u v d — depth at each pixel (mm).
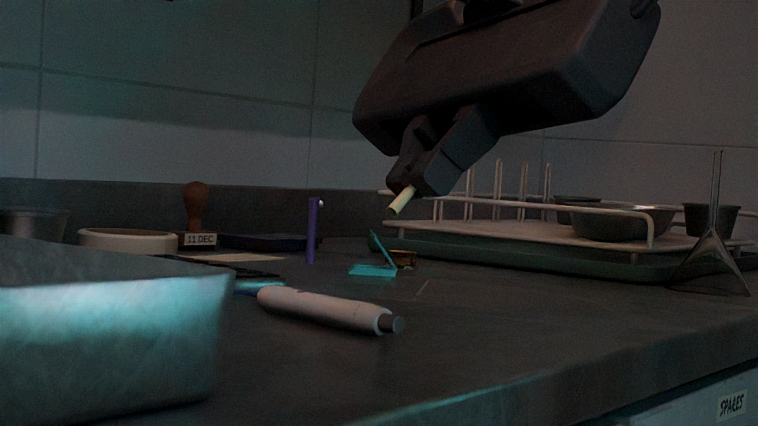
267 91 1295
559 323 747
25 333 366
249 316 677
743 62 1752
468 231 1166
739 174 1753
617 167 1854
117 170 1112
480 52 579
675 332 747
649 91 1828
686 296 990
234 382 481
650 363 697
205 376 433
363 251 1220
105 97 1092
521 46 544
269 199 1287
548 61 510
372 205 1468
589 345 660
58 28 1040
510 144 1824
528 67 522
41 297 369
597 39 507
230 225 1234
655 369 705
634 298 940
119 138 1111
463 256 1157
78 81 1063
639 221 1175
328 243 1300
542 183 1924
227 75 1236
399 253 1047
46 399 376
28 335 367
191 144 1196
